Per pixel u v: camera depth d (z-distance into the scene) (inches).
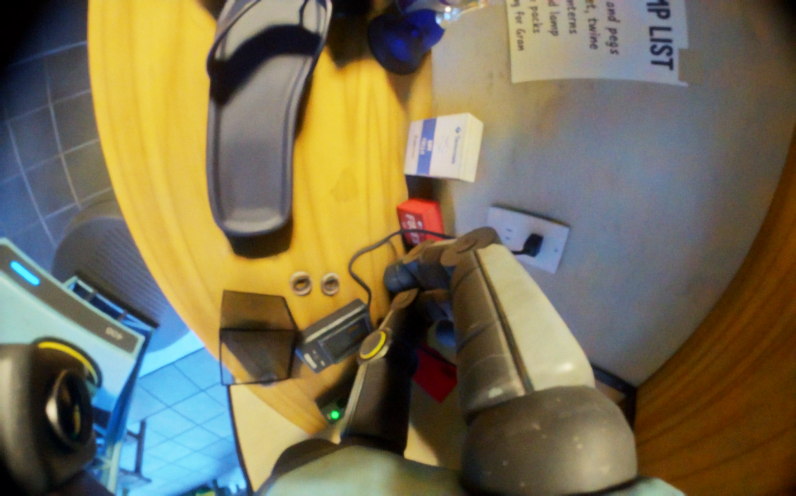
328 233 9.59
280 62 4.09
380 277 13.34
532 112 7.22
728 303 2.44
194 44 2.27
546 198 8.53
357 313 11.30
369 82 7.64
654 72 2.69
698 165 2.88
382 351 3.87
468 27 6.77
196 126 3.81
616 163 5.50
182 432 22.60
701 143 2.50
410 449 14.69
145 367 16.92
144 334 12.03
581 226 7.66
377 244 11.87
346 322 10.80
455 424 16.90
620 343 7.24
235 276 6.81
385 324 4.78
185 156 3.94
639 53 2.70
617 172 5.60
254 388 8.67
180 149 3.70
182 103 3.07
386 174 10.70
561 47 4.68
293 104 5.05
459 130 8.23
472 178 9.67
